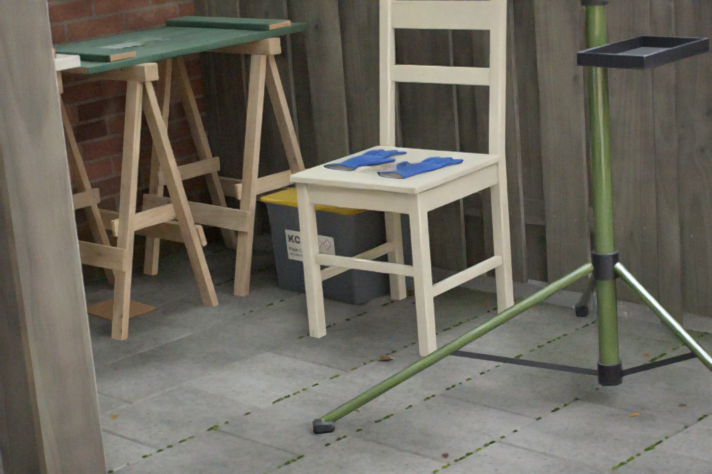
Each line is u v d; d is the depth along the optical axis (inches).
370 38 181.35
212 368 159.91
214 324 174.31
